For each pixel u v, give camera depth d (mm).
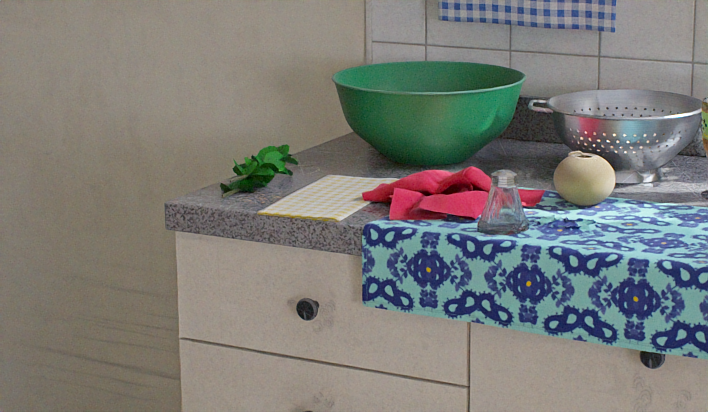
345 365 2200
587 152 2313
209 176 2964
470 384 2106
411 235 2071
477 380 2099
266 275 2220
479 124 2390
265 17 2834
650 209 2177
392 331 2144
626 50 2533
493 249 2018
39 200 3167
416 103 2355
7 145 3175
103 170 3076
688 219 2124
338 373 2199
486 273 2028
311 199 2243
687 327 1916
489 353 2082
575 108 2441
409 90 2620
